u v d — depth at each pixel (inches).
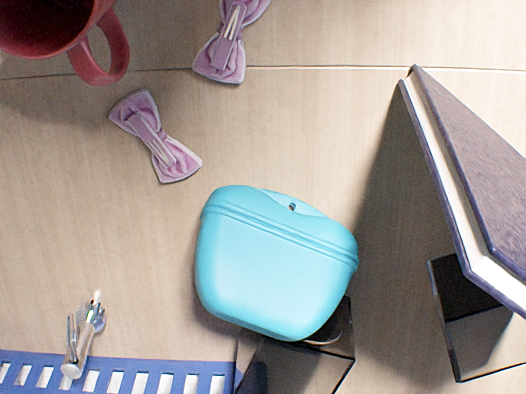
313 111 18.24
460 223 11.52
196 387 24.30
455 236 11.24
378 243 20.60
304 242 18.64
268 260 18.29
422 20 16.58
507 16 16.30
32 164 19.63
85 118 18.69
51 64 17.78
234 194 18.66
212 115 18.47
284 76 17.71
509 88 17.45
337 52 17.25
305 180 19.48
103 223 20.72
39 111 18.62
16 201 20.43
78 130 18.92
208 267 17.90
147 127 18.03
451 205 12.11
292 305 18.09
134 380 22.95
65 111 18.59
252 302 17.87
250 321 17.93
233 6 16.11
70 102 18.42
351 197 19.72
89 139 19.07
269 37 17.12
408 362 23.51
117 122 18.39
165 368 23.44
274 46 17.25
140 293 22.26
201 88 18.03
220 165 19.34
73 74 17.98
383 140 18.61
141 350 23.82
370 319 22.38
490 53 16.93
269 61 17.50
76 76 17.97
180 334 23.23
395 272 21.20
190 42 17.29
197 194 19.94
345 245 19.03
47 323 23.40
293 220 18.86
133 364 23.63
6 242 21.40
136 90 18.14
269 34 17.07
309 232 18.86
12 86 18.19
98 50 17.51
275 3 16.59
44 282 22.27
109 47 16.69
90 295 22.04
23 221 20.86
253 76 17.76
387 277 21.33
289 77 17.72
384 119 18.25
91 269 21.80
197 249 18.51
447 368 23.64
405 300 21.85
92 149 19.25
